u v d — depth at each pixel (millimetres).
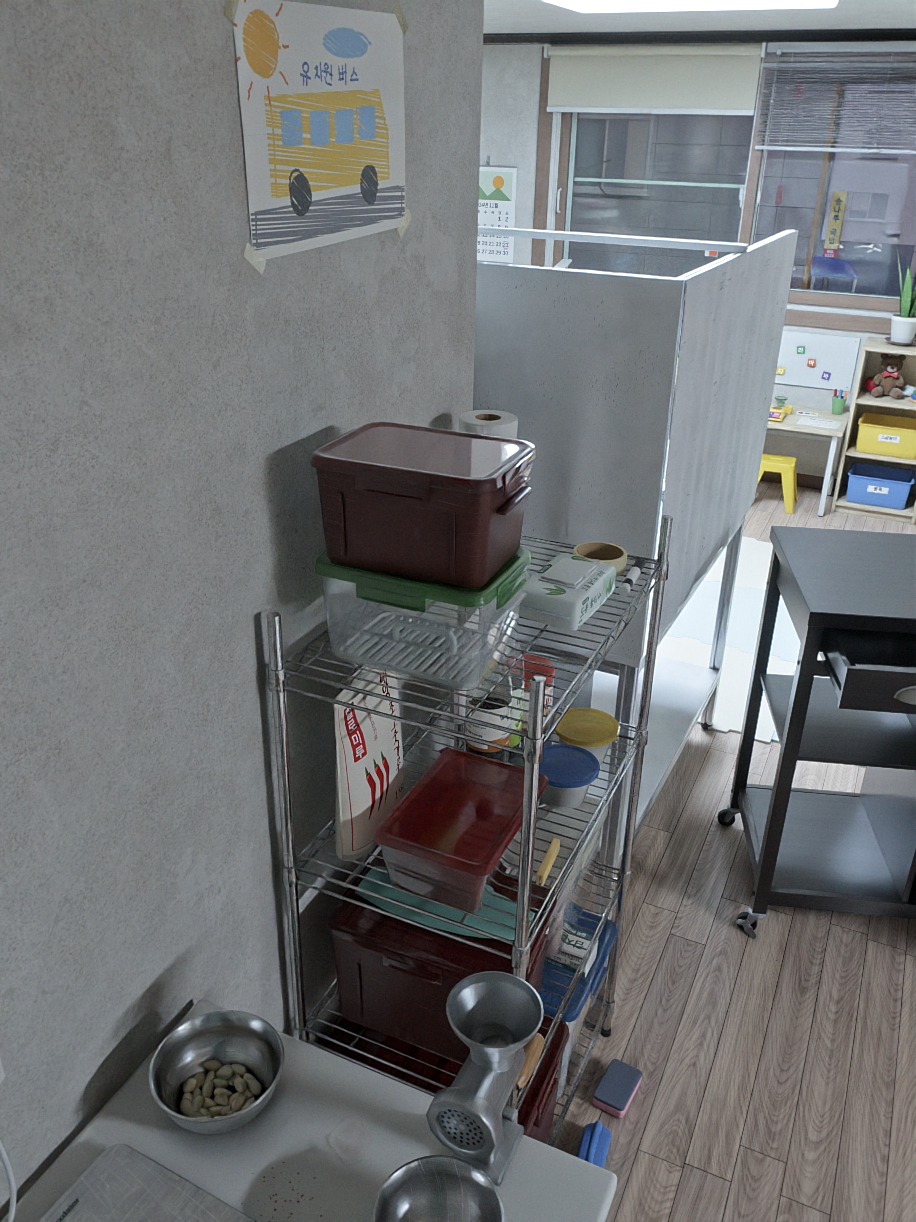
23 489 946
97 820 1139
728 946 2481
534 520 2110
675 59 5073
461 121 1599
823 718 2468
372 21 1311
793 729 2249
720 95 5049
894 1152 1990
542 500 2084
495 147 5655
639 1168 1949
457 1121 1067
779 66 4872
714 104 5076
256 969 1551
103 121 944
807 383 5432
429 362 1669
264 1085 1249
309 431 1378
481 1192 1102
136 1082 1266
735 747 3277
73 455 995
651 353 1862
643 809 2594
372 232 1416
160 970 1314
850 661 2153
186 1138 1198
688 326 1866
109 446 1037
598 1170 1172
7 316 890
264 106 1149
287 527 1376
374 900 1632
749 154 5068
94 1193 1114
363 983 1619
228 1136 1201
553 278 1890
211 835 1360
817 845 2617
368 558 1295
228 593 1282
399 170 1452
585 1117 2047
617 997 2330
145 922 1263
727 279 2077
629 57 5159
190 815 1305
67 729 1065
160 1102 1161
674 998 2330
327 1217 1115
